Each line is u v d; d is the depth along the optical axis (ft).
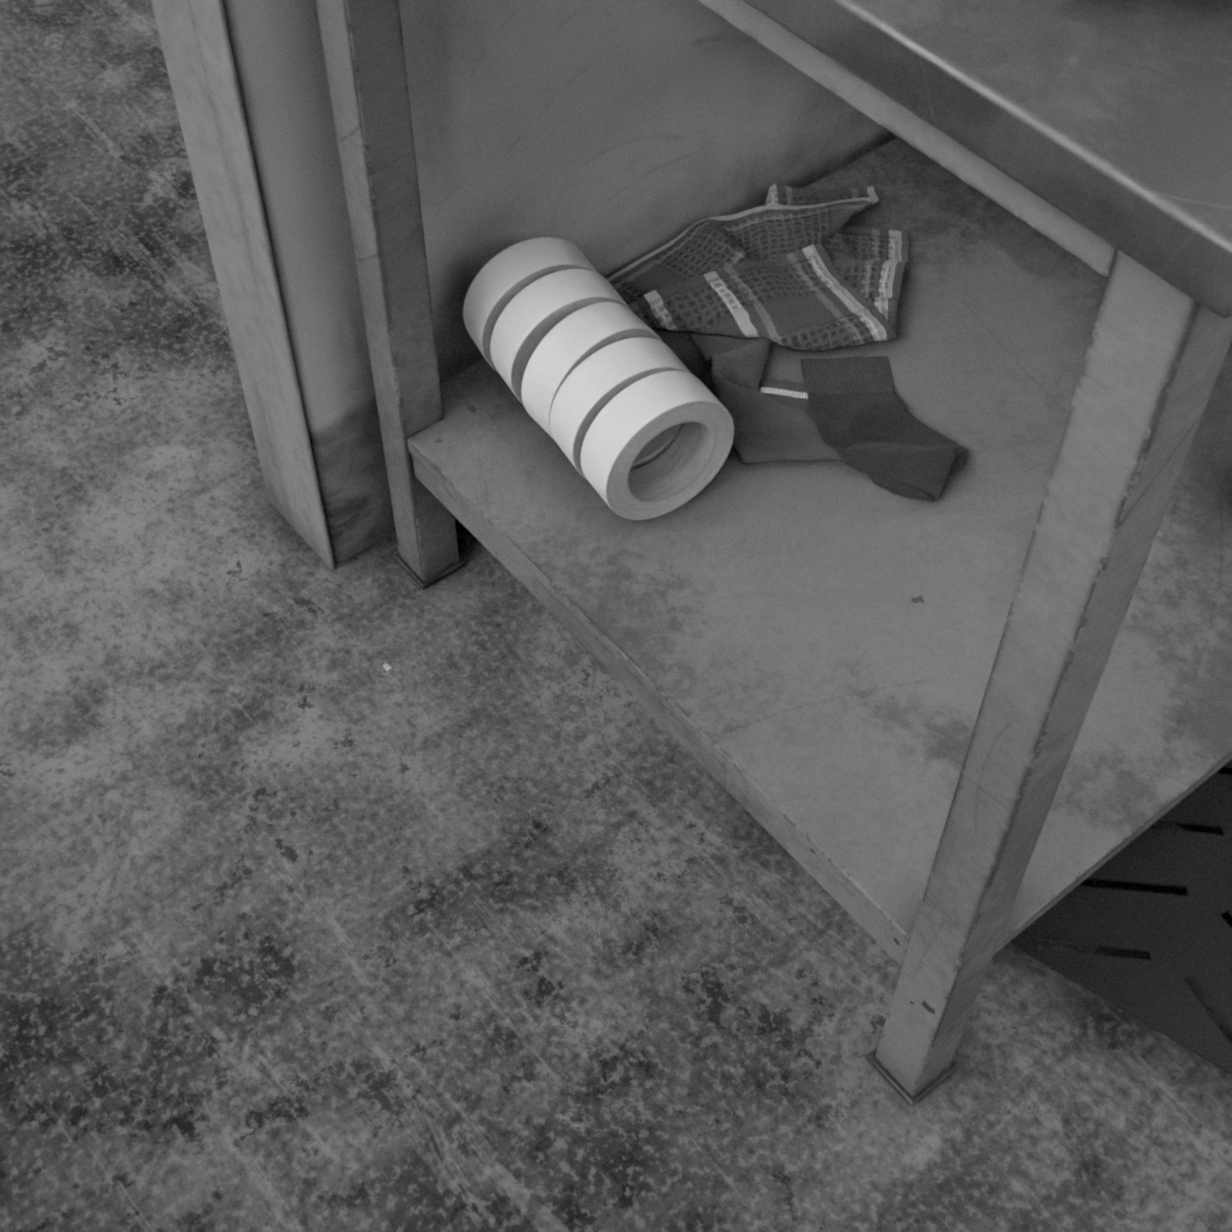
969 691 3.964
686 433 4.278
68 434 5.314
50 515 5.106
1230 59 2.070
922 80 2.109
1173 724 3.908
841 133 5.248
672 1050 4.057
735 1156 3.899
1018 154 2.041
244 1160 3.891
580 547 4.235
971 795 3.055
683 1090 3.996
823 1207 3.827
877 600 4.132
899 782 3.809
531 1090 3.995
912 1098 3.964
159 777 4.531
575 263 4.368
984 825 3.072
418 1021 4.102
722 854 4.389
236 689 4.710
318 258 4.167
